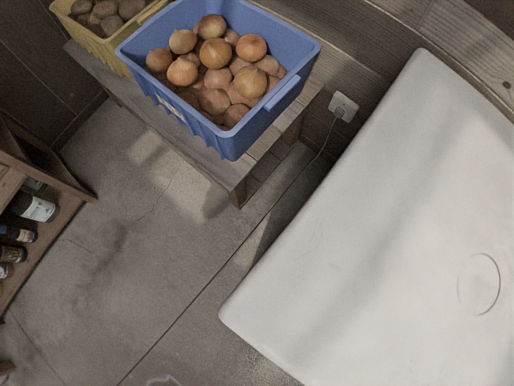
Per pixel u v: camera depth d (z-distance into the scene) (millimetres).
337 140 1012
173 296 1064
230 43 746
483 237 293
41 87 948
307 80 799
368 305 277
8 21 651
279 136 751
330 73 758
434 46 457
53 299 1049
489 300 269
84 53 857
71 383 938
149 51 637
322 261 292
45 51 860
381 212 306
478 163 321
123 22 699
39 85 933
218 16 678
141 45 666
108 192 1188
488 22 333
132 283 1078
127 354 991
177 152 1171
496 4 296
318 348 266
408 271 286
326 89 832
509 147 328
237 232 1135
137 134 1266
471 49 398
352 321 273
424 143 329
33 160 1130
